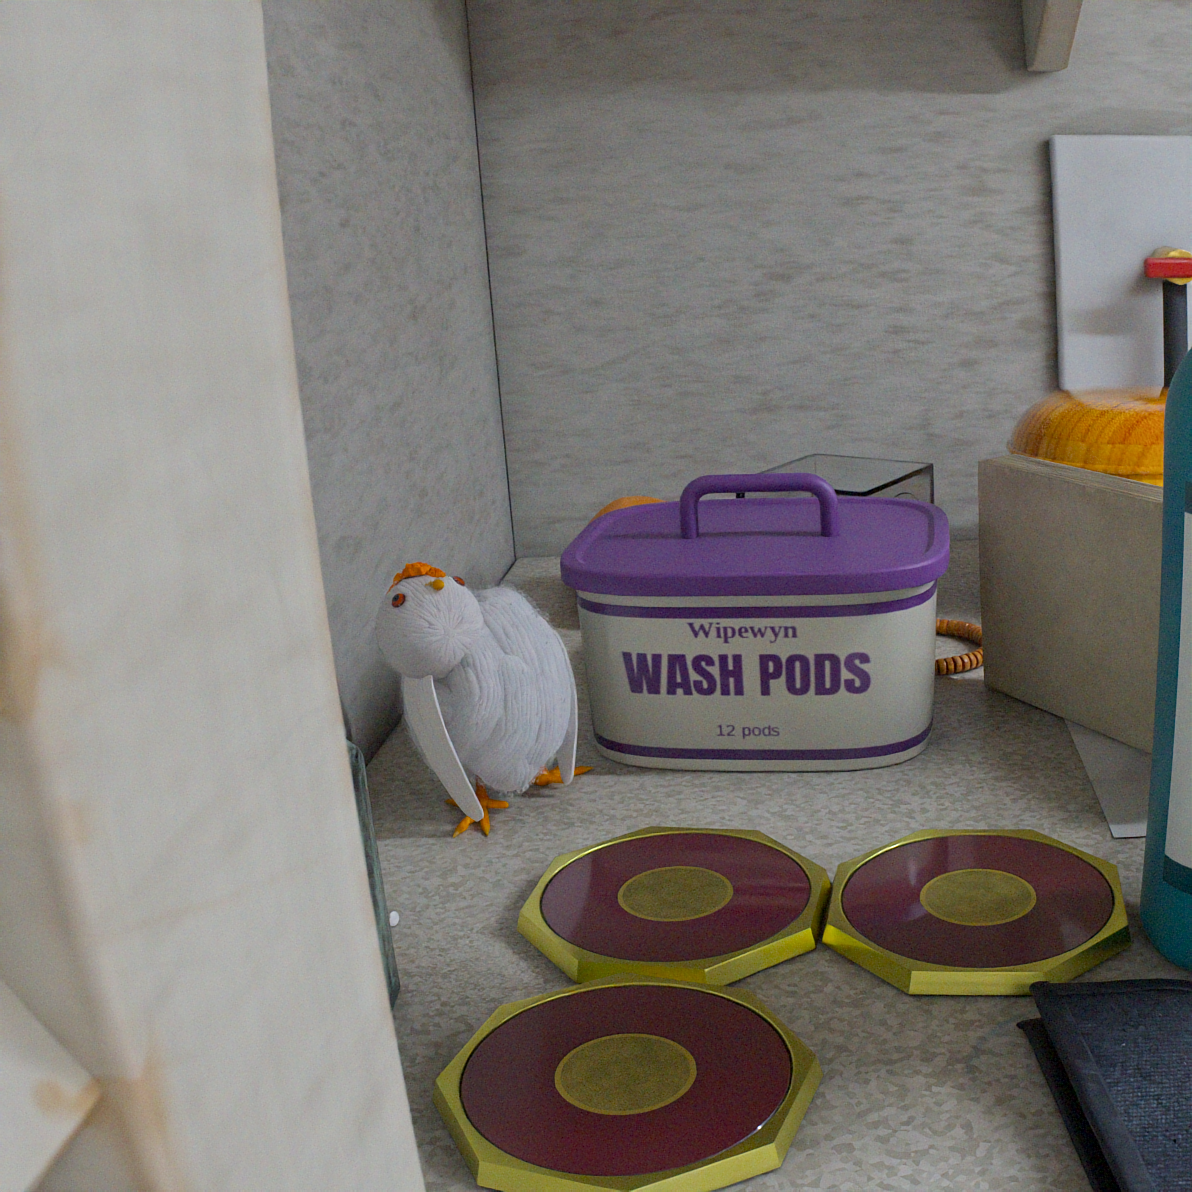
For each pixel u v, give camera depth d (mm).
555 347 888
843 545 573
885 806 527
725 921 440
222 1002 115
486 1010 414
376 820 552
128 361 103
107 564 100
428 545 730
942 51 799
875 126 819
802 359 869
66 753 93
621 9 818
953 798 528
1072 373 835
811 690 551
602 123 841
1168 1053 335
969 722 598
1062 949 402
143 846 103
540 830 533
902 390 866
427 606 508
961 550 861
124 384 102
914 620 546
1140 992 365
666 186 848
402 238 694
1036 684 599
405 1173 158
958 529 887
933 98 809
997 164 815
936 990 398
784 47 812
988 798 525
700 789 558
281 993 127
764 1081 356
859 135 822
